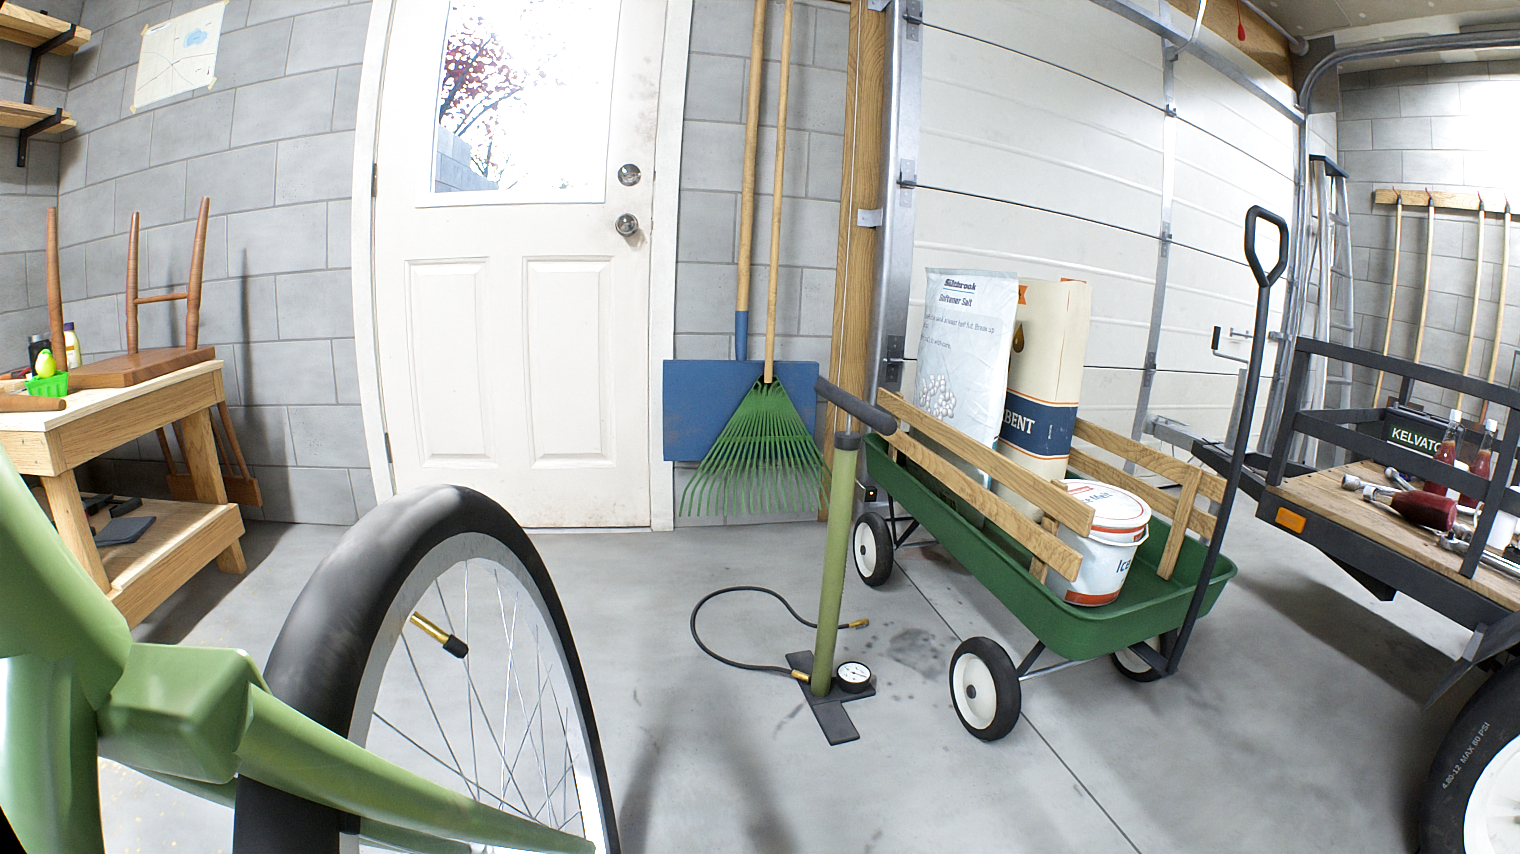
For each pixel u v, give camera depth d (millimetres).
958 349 1165
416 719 783
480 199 1289
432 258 1301
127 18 718
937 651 1136
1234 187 1833
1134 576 935
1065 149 1598
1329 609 1111
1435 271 1588
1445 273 1527
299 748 100
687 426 1518
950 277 1227
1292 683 864
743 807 725
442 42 1151
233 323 1162
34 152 617
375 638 226
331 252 1212
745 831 680
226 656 91
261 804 114
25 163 589
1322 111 1733
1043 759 804
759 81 1347
